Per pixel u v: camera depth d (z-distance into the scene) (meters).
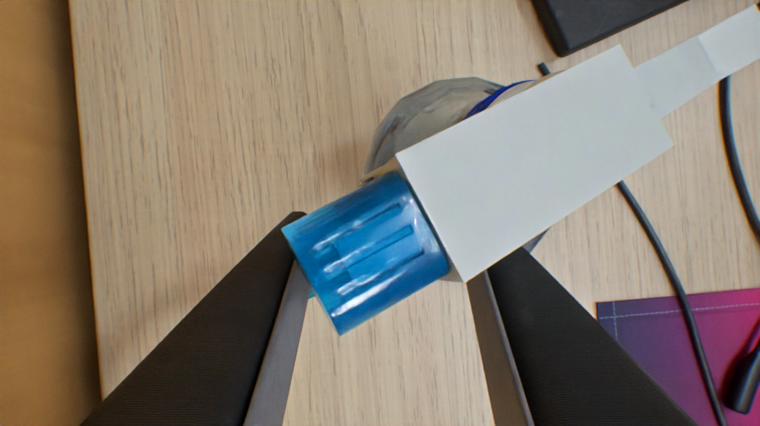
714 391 0.293
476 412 0.296
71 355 0.287
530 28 0.298
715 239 0.299
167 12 0.295
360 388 0.295
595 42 0.292
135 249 0.294
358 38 0.297
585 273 0.298
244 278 0.092
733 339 0.298
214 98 0.295
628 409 0.065
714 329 0.297
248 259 0.098
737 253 0.300
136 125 0.294
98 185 0.293
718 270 0.299
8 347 0.239
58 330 0.277
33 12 0.280
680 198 0.299
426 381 0.296
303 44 0.296
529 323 0.080
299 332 0.098
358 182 0.296
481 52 0.298
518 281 0.091
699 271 0.299
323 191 0.296
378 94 0.297
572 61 0.299
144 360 0.075
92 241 0.293
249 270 0.094
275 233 0.107
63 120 0.299
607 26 0.283
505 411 0.075
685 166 0.299
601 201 0.298
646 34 0.300
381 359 0.296
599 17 0.283
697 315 0.297
